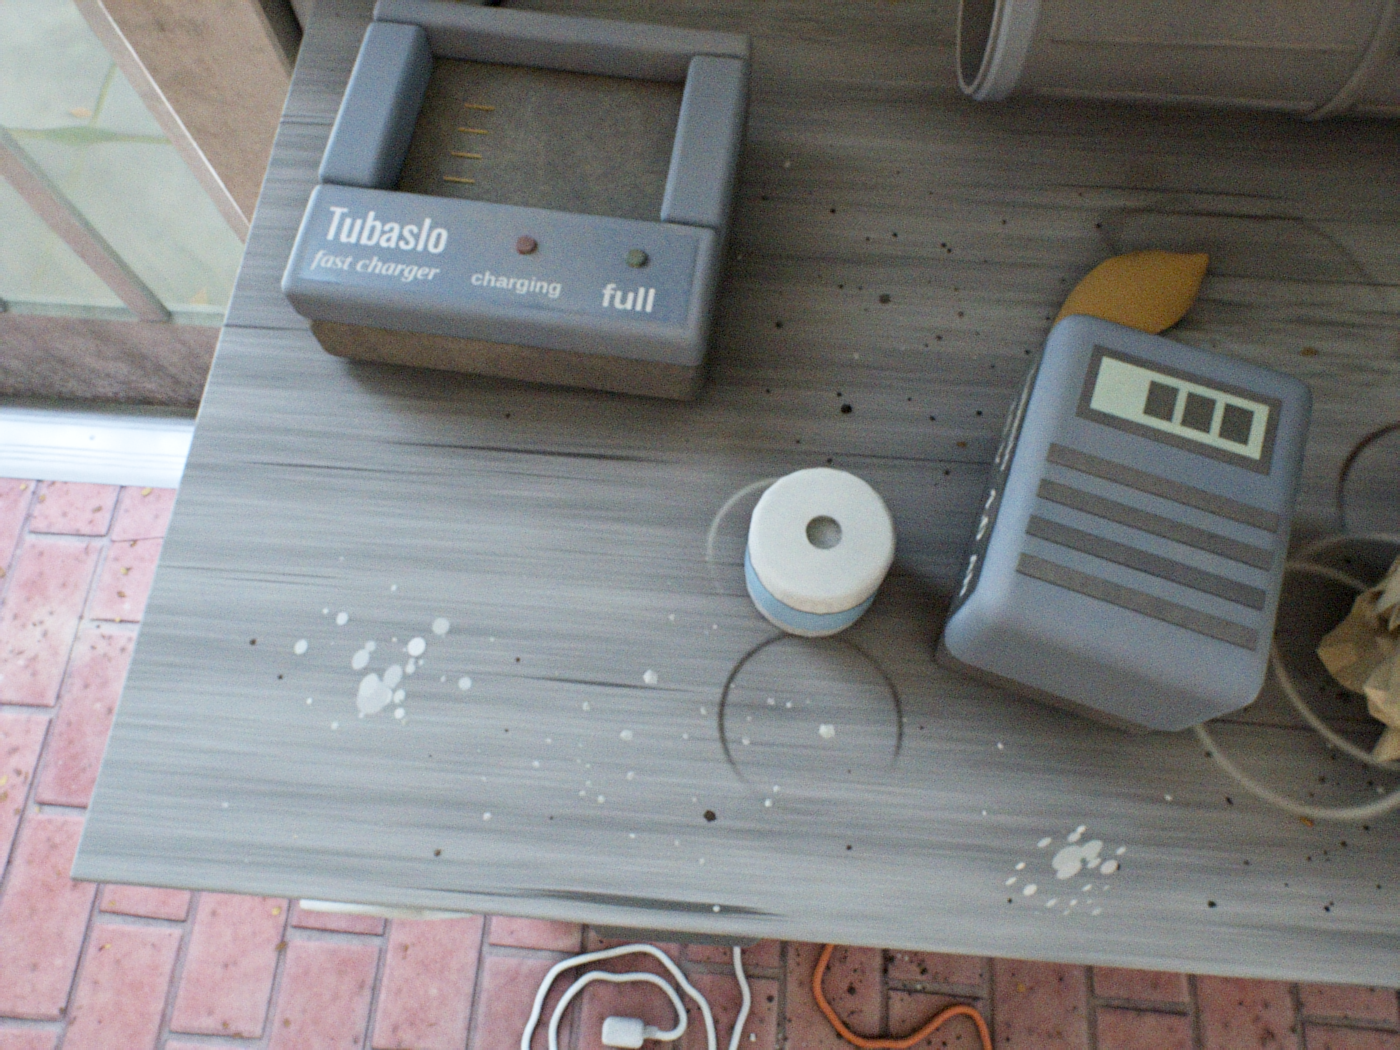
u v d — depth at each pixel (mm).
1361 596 322
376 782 333
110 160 853
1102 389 294
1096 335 301
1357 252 403
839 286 399
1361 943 313
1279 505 282
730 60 376
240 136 620
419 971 1049
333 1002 1040
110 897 1078
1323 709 339
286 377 387
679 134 365
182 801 332
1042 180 417
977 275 401
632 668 346
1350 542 360
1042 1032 1024
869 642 348
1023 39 337
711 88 372
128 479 1247
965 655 309
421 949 1057
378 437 378
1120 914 317
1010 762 334
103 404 1282
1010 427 323
